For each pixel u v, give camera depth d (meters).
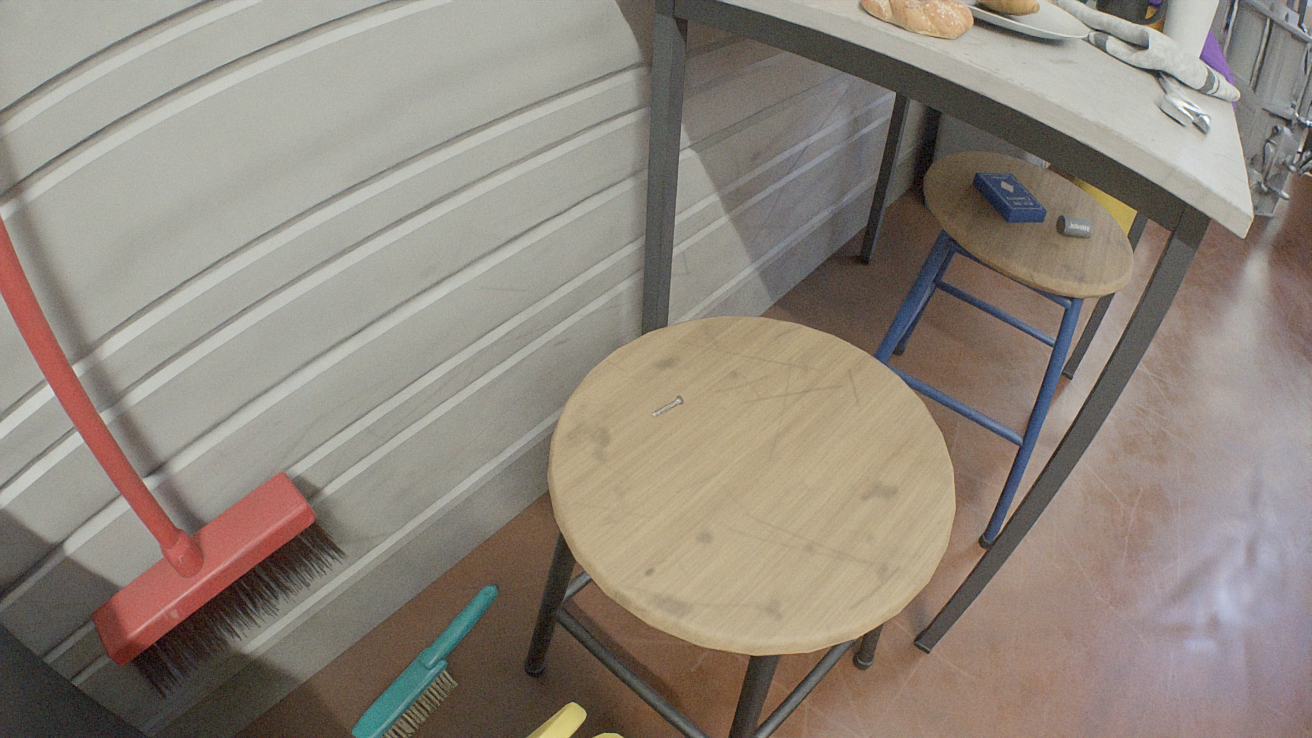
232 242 0.488
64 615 0.449
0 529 0.368
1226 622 0.852
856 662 0.870
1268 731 0.668
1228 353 1.381
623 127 0.803
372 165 0.566
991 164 0.937
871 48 0.505
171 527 0.478
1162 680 0.799
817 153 1.242
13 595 0.392
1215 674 0.783
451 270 0.706
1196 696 0.763
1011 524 0.677
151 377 0.478
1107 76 0.498
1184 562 0.958
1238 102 1.817
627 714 0.824
